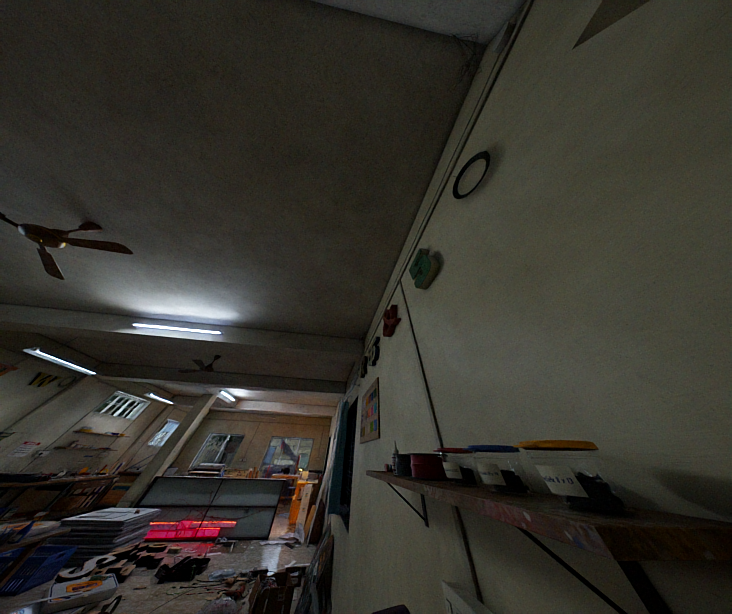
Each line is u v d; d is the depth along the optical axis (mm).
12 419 3141
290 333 2880
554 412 325
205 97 1017
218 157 1221
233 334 2706
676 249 235
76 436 4012
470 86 952
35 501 3604
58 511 3592
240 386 4230
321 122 1077
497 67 711
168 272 2022
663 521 166
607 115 337
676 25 275
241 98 1015
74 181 1361
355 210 1451
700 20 253
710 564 179
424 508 617
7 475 3031
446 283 784
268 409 6465
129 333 2479
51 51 916
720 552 142
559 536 161
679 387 213
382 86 966
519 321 424
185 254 1830
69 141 1184
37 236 1334
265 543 3178
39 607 1662
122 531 2632
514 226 493
